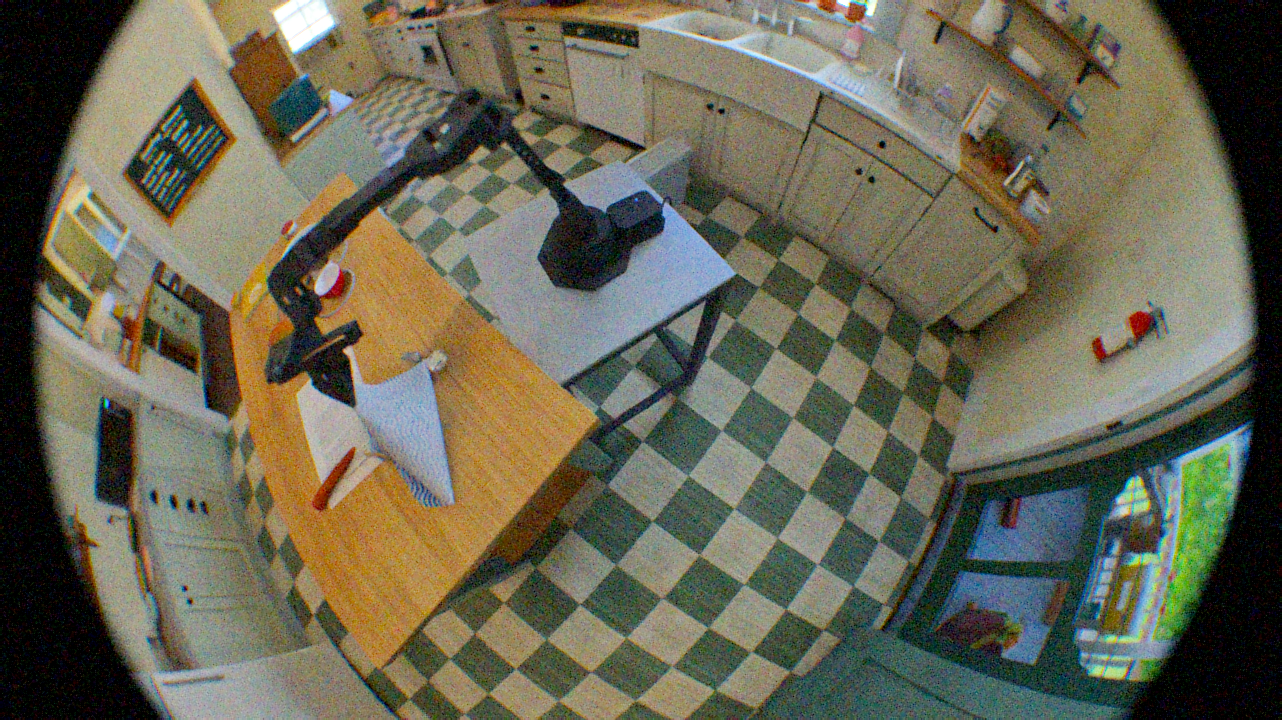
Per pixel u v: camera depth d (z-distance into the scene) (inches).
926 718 13.64
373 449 19.36
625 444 54.48
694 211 73.76
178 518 19.12
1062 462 25.06
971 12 22.44
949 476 49.16
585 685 37.77
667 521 49.53
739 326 62.50
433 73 97.80
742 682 37.46
